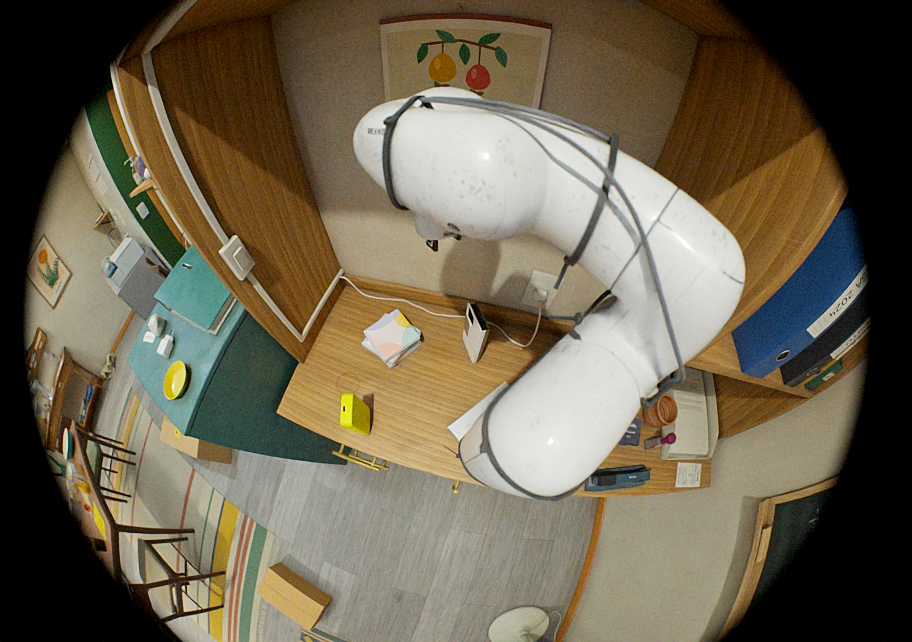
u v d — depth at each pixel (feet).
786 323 0.356
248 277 1.263
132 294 3.102
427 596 2.502
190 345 1.250
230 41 0.383
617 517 2.677
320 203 1.750
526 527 3.227
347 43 0.714
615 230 0.327
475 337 1.870
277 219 1.400
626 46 0.460
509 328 2.350
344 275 2.454
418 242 1.902
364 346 2.082
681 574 0.936
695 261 0.248
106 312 3.708
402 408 1.935
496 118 0.338
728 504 0.967
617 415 0.374
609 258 0.359
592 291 1.820
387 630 1.987
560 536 3.073
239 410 1.464
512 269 1.888
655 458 1.614
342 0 0.470
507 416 0.432
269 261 1.444
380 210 1.713
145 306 3.602
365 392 1.992
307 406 1.892
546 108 0.891
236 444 1.412
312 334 2.166
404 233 1.855
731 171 0.384
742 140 0.281
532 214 0.409
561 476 0.349
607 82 0.661
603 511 3.073
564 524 3.194
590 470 0.362
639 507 2.337
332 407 1.905
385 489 3.591
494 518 3.347
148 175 1.046
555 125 0.360
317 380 2.023
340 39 0.688
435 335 2.296
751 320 0.565
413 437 1.813
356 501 3.431
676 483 1.434
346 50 0.752
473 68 0.788
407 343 2.009
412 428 1.851
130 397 3.529
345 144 1.289
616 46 0.484
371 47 0.744
